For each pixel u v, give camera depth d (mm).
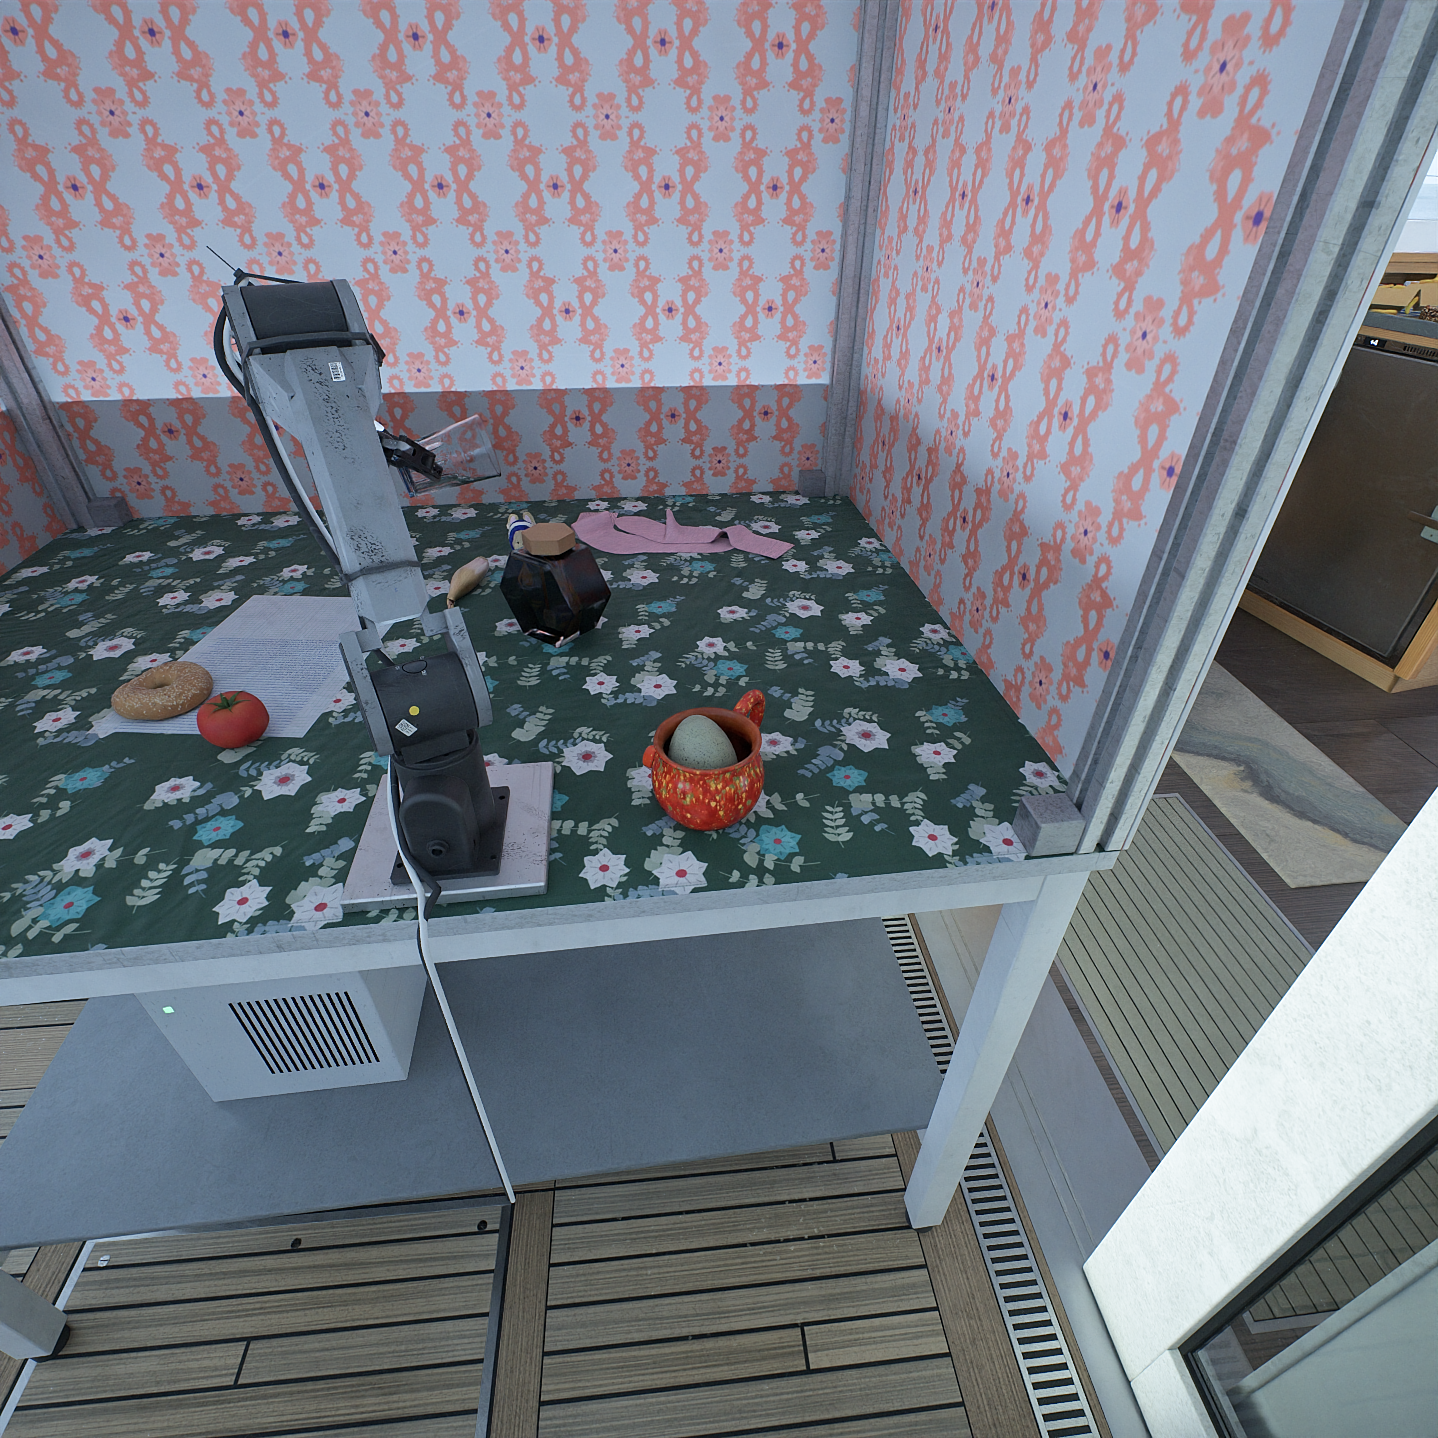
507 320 1118
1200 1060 1309
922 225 923
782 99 1010
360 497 517
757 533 1170
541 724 766
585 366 1168
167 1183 920
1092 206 604
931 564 975
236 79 926
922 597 1000
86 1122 978
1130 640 538
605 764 716
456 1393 943
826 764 718
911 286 970
